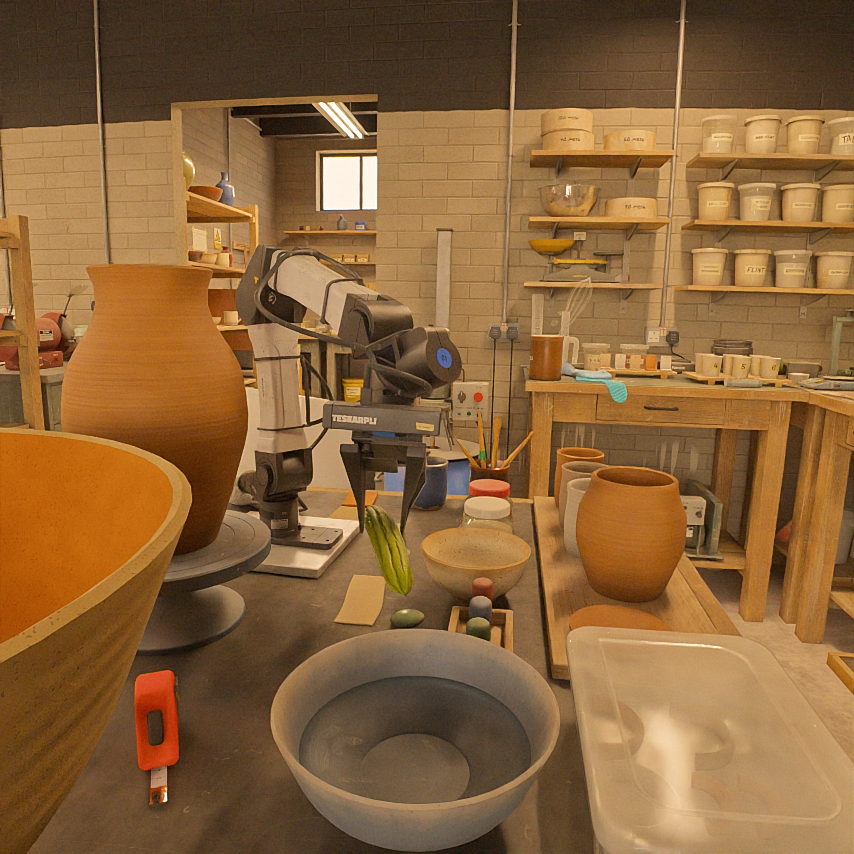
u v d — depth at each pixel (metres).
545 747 0.437
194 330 0.680
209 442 0.677
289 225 6.035
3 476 0.508
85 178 3.033
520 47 2.669
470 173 2.791
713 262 2.544
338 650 0.556
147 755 0.510
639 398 2.282
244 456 3.099
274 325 0.934
